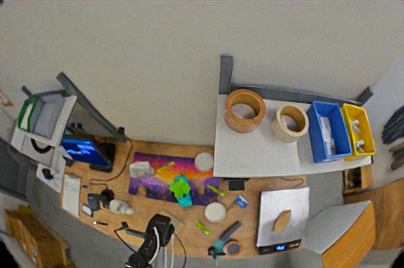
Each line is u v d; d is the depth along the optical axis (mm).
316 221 1214
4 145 920
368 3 115
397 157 657
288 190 752
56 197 1444
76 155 735
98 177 867
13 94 517
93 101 605
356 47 245
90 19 257
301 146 379
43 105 487
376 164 1045
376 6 102
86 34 296
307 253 780
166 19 290
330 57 310
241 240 693
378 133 1084
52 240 864
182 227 732
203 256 653
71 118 805
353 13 168
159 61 407
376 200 740
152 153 951
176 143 989
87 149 676
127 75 458
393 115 774
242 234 711
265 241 626
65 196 767
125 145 977
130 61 404
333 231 773
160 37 335
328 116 413
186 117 680
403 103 598
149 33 323
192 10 270
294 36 290
